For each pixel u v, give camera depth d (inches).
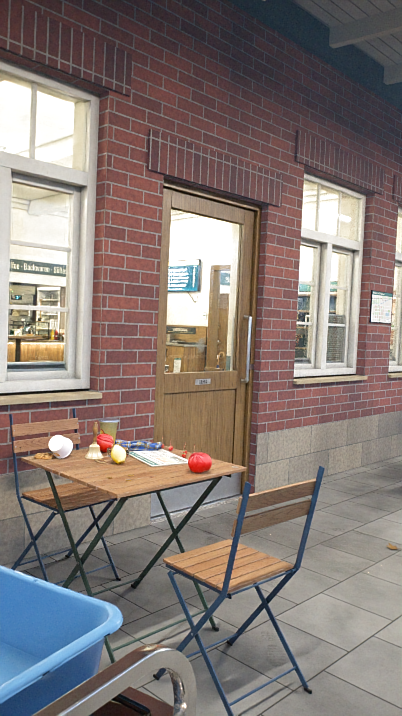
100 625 32.76
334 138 206.45
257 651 97.77
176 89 152.98
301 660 95.59
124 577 124.14
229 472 99.89
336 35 193.42
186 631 103.26
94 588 118.35
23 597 38.17
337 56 199.46
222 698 79.28
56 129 256.17
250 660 95.01
